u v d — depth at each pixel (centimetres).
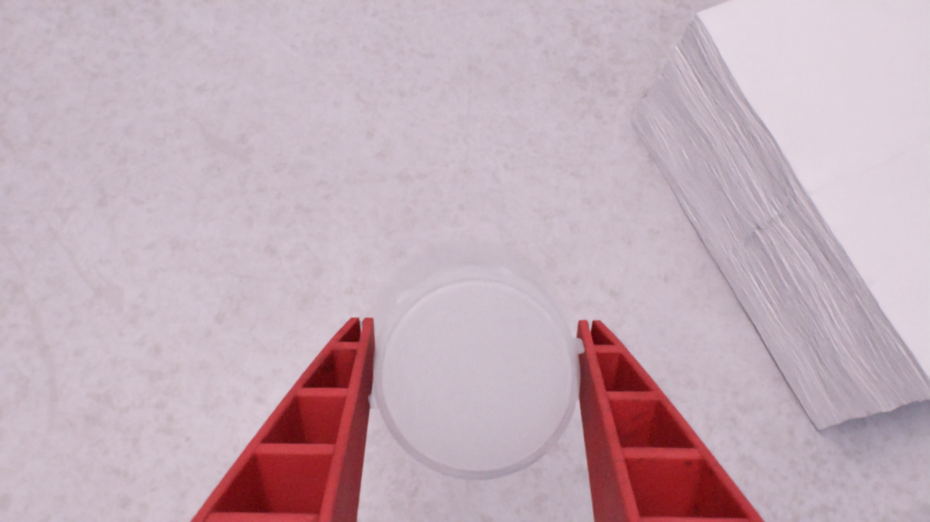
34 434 30.0
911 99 30.3
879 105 30.1
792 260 30.6
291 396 12.9
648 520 10.5
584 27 39.9
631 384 13.9
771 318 33.3
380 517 30.2
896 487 32.8
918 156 29.5
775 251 31.3
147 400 30.9
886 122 29.8
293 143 35.8
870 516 32.2
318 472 11.9
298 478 12.0
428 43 38.6
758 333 34.7
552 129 37.5
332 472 11.3
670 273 35.3
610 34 39.9
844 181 28.7
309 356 32.2
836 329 29.7
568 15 40.1
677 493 12.1
